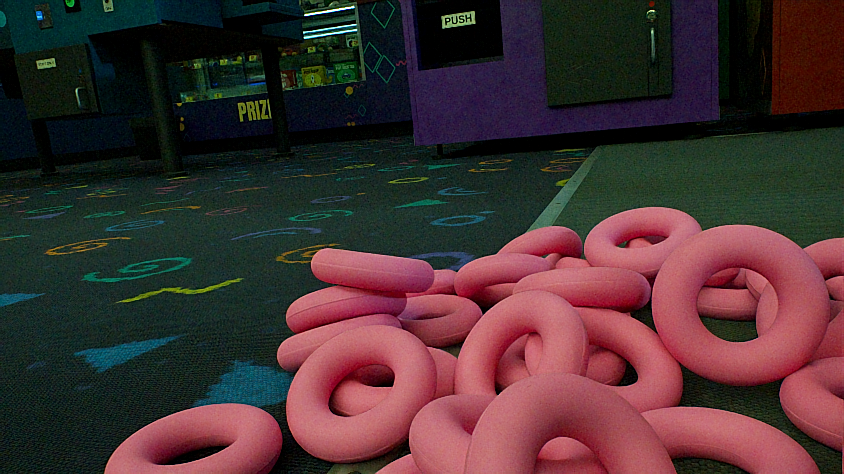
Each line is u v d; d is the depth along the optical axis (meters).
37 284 0.737
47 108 2.433
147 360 0.446
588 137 2.274
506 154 1.903
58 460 0.317
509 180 1.260
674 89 1.691
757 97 1.826
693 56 1.660
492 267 0.420
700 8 1.631
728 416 0.254
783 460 0.222
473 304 0.432
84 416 0.365
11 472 0.310
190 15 2.376
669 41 1.655
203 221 1.124
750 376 0.289
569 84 1.756
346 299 0.358
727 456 0.249
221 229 1.010
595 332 0.322
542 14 1.741
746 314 0.396
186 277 0.693
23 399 0.399
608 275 0.323
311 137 4.651
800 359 0.284
